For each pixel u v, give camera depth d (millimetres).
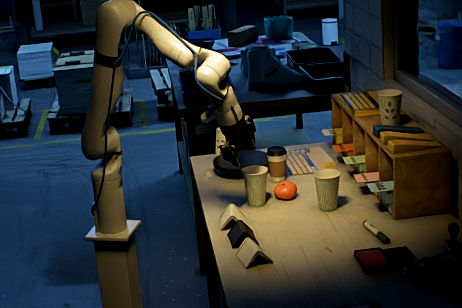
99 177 2480
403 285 1968
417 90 2728
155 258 4254
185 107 3778
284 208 2481
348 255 2146
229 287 2029
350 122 2843
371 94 2833
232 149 2365
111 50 2264
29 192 5326
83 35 10869
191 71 4279
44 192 5306
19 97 7836
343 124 2842
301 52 4494
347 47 3435
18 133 6574
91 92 2362
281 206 2497
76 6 11802
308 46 4733
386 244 2190
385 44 2939
